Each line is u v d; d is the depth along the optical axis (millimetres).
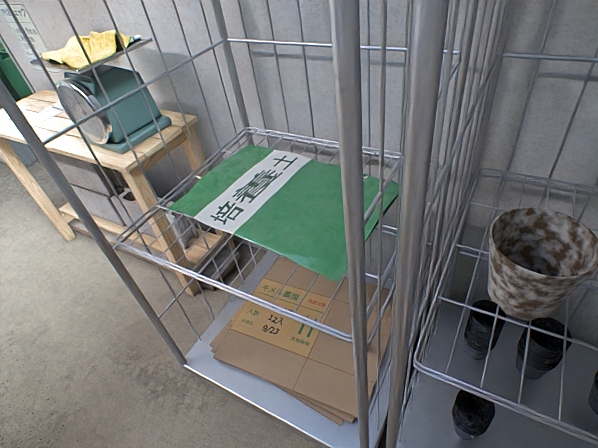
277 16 1041
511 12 729
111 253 923
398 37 923
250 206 921
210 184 1021
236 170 1047
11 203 2460
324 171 990
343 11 279
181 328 1593
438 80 286
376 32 941
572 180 940
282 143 1340
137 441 1281
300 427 1096
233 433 1262
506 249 680
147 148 1288
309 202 910
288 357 1232
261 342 1284
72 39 1142
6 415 1404
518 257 691
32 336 1656
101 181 1702
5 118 1637
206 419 1307
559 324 1036
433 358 1198
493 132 958
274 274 1498
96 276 1879
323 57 1053
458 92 460
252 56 1166
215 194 987
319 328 684
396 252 694
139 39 1226
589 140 865
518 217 644
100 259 1966
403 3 870
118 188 1804
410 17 433
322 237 813
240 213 910
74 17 1447
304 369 1195
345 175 381
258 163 1064
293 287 1438
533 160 955
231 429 1273
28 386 1481
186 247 1706
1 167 2841
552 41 782
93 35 1176
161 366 1475
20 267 1995
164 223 1446
